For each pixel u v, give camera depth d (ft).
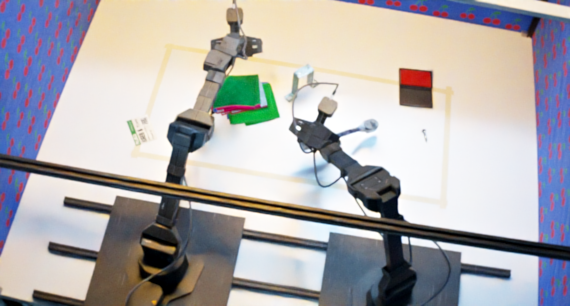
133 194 7.037
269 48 8.055
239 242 6.713
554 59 7.259
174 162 6.020
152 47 8.016
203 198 4.110
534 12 4.920
